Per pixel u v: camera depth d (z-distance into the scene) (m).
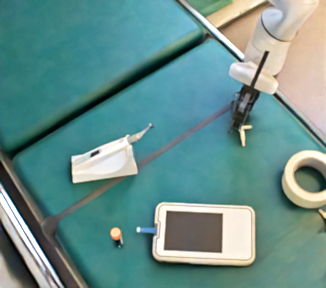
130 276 0.919
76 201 0.997
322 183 0.995
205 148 1.046
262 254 0.929
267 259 0.924
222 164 1.026
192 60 1.160
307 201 0.945
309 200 0.939
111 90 1.152
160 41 1.192
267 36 0.847
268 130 1.061
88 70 1.158
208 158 1.034
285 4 0.774
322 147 1.042
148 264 0.929
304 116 1.137
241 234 0.924
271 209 0.973
